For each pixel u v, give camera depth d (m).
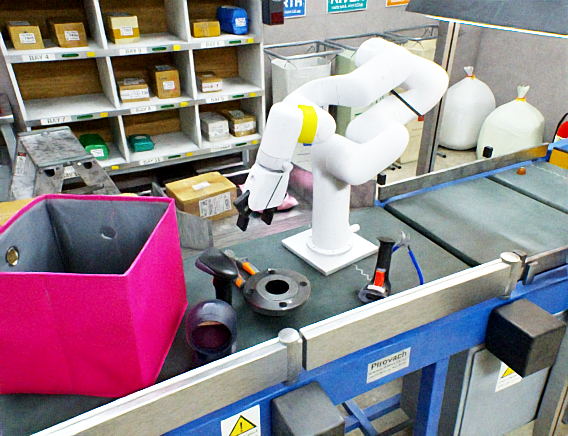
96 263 1.132
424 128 1.635
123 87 2.724
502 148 3.607
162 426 0.859
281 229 1.531
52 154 2.094
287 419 0.911
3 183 2.571
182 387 0.844
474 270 1.119
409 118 1.275
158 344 0.976
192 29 2.796
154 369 0.968
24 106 2.692
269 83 3.419
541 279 1.256
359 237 1.392
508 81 3.981
